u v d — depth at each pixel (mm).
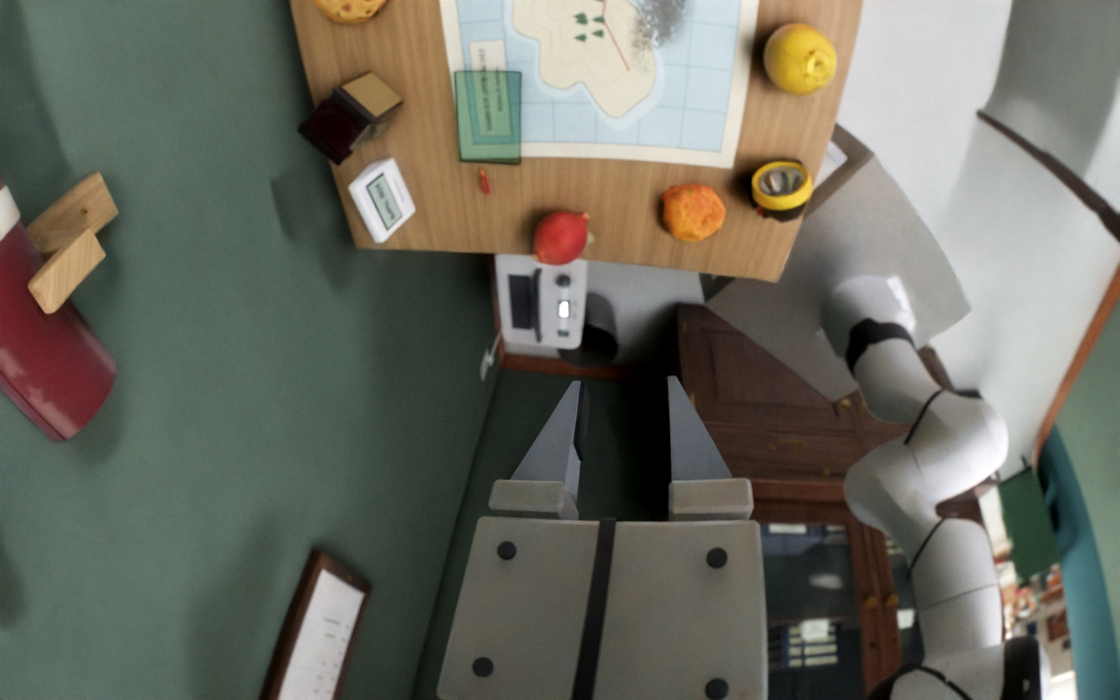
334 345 669
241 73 362
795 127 414
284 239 510
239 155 399
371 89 428
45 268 135
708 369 1437
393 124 501
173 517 353
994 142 842
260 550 499
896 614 877
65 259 145
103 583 249
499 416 1871
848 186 502
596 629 96
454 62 431
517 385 1986
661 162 488
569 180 530
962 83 765
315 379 624
